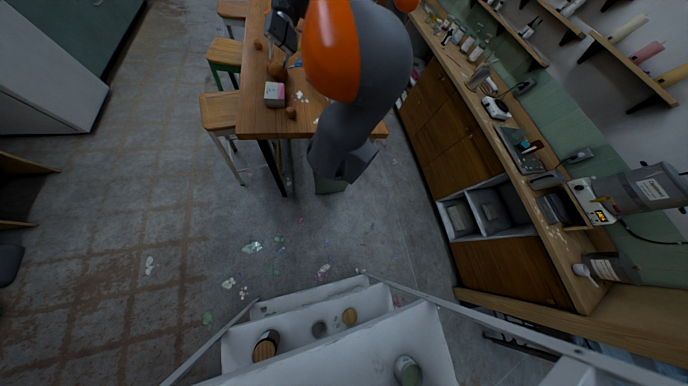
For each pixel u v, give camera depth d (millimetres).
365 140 474
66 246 882
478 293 1296
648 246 809
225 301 1035
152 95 1390
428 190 1917
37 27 874
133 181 1115
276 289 1150
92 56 1165
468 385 1255
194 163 1293
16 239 822
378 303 842
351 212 1543
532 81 1176
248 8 843
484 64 1411
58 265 843
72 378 714
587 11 898
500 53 1375
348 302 805
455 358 1310
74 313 798
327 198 1526
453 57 1473
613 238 924
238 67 1027
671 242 744
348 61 239
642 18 697
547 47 1093
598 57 892
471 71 1474
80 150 1076
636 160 822
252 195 1342
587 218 839
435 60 1473
